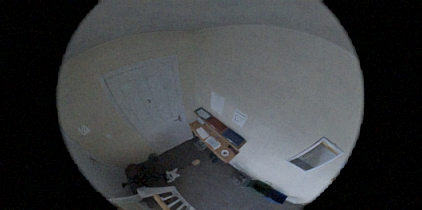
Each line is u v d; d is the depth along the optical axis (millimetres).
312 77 300
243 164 1184
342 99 151
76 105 269
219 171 1388
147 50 692
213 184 1129
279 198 525
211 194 929
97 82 447
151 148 1358
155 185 925
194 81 1311
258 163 889
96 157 459
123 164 967
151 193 381
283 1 91
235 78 755
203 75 1093
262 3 151
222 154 1057
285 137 542
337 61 133
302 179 346
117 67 559
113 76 566
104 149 632
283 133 552
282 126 549
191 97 1434
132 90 783
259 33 433
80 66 227
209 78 1028
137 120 967
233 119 978
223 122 1156
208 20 467
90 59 298
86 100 381
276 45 396
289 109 478
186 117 1595
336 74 163
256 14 262
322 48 183
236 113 907
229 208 618
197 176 1273
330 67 185
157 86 978
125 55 563
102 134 604
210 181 1187
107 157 674
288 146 525
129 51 572
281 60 417
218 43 722
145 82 851
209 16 383
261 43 461
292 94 436
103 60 417
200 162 1562
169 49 839
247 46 546
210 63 914
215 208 637
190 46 975
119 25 218
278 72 464
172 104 1257
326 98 250
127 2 79
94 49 289
